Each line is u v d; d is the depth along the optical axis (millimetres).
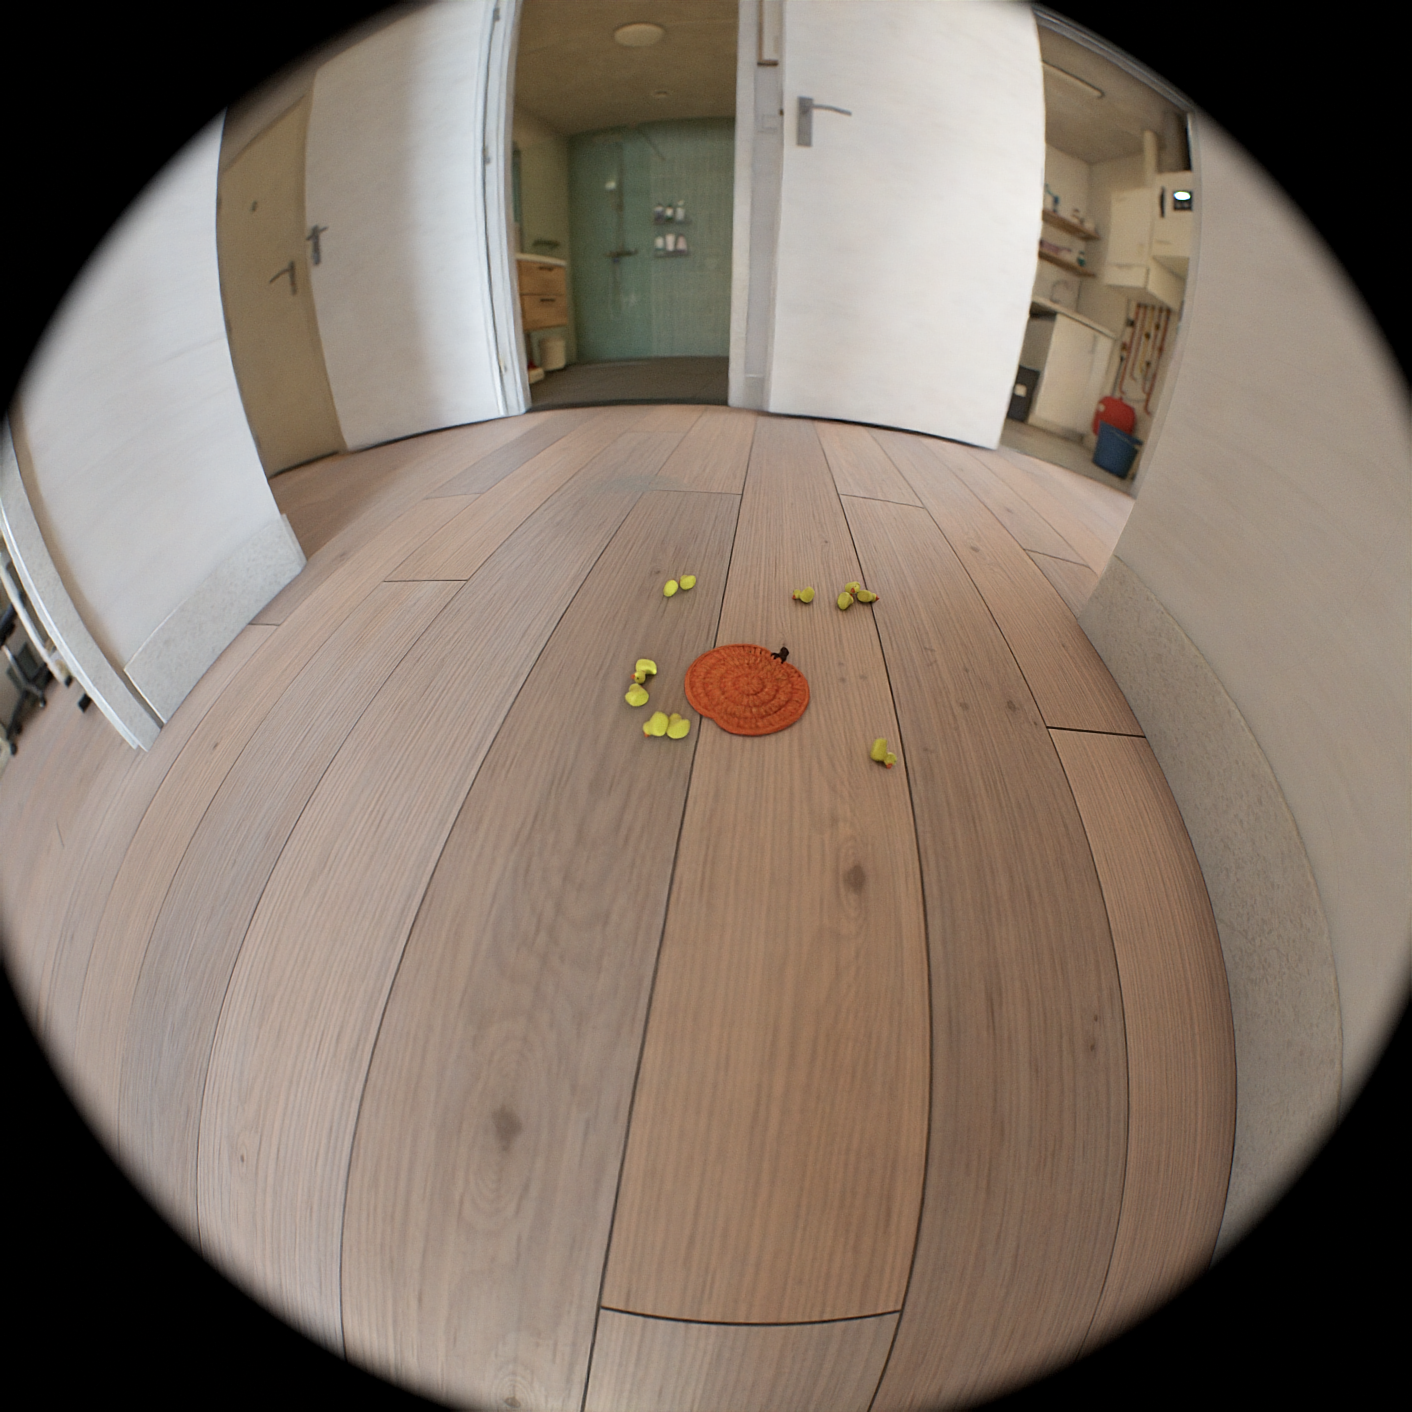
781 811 320
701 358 2990
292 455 1465
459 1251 84
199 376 246
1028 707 395
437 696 392
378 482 955
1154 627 355
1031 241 645
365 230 666
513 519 674
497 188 726
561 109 1173
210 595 406
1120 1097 134
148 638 292
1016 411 2136
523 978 228
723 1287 91
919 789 331
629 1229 120
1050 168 922
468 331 1085
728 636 458
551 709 384
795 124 511
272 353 1019
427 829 294
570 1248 105
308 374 1158
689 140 1733
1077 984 206
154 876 191
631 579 532
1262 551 188
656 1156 157
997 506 815
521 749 353
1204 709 273
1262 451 156
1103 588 450
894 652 447
